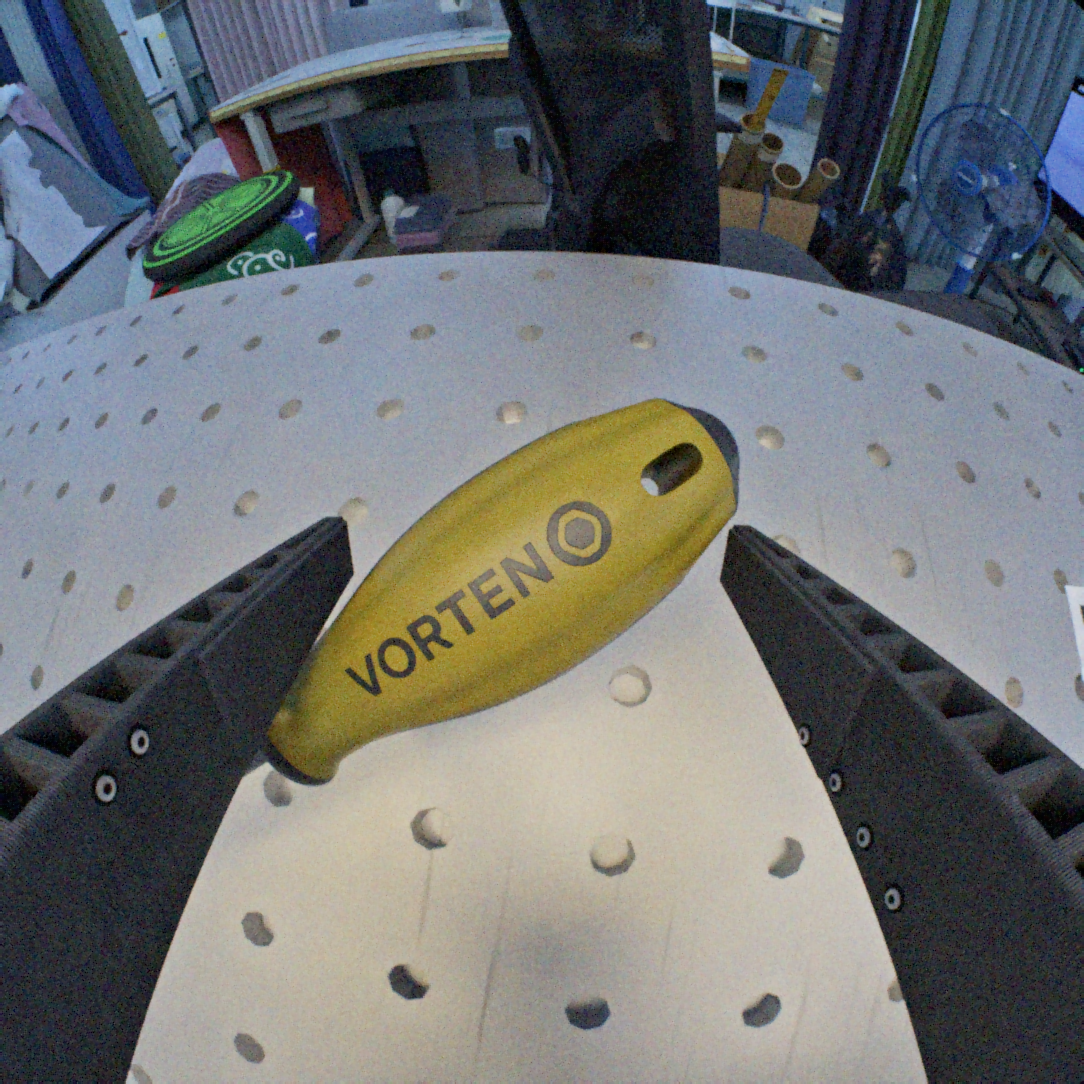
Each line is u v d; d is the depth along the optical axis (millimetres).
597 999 109
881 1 689
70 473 206
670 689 142
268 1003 98
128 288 1348
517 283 236
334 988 103
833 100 1127
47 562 179
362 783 134
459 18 773
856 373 204
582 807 129
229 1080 80
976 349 210
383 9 935
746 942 105
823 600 63
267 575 67
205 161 1224
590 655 83
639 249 440
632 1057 91
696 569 160
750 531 92
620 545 75
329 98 860
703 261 319
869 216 900
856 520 164
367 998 102
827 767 55
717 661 145
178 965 101
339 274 257
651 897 115
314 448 193
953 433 181
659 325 215
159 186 1649
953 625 142
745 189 1045
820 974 96
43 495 202
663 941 108
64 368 264
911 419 185
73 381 251
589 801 129
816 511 167
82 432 221
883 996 88
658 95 218
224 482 190
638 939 109
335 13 940
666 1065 88
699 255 315
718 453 80
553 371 204
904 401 190
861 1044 80
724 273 236
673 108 216
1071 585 141
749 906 110
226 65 1092
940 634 141
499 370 206
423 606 74
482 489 80
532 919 114
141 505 189
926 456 176
